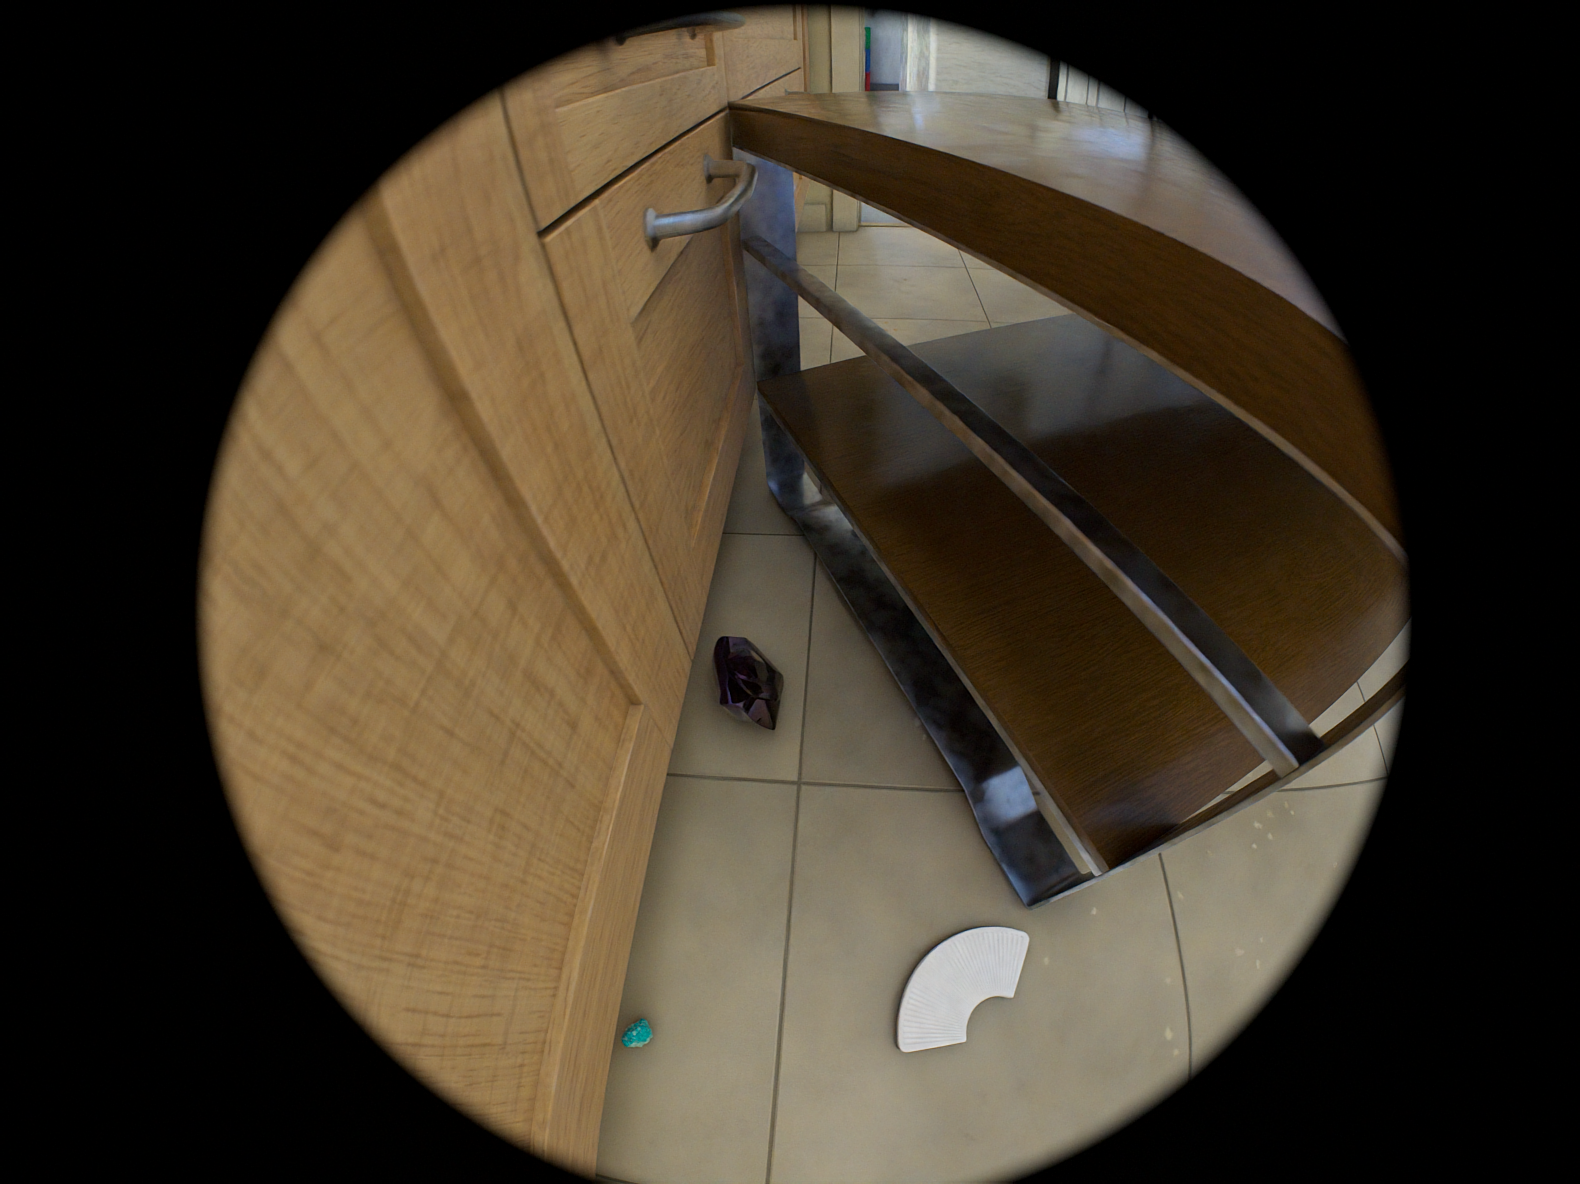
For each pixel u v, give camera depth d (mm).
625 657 271
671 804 483
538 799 204
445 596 150
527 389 174
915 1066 353
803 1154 319
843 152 285
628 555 270
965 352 655
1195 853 433
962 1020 363
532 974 194
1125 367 632
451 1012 144
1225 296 135
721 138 397
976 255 226
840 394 599
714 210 270
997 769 462
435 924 142
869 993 386
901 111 318
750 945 410
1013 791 460
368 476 119
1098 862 297
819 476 531
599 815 261
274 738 95
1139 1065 336
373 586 123
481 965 163
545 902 207
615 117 211
